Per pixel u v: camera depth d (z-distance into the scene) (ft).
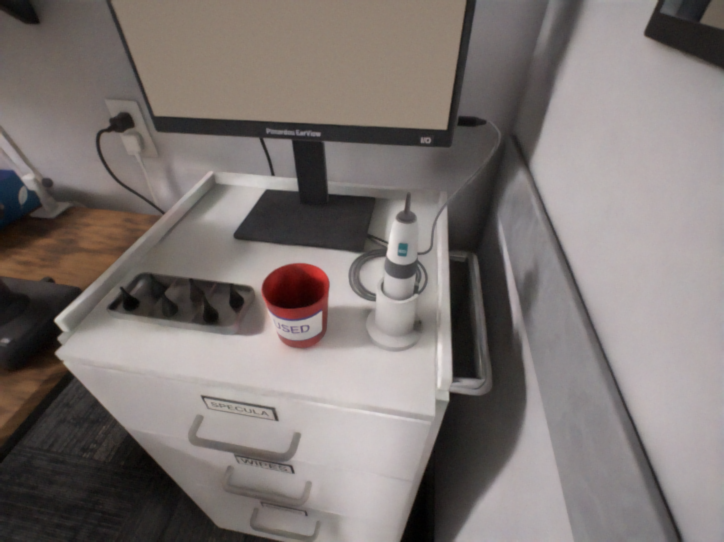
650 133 0.811
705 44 0.629
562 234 1.206
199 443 1.394
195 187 2.145
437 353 1.347
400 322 1.294
